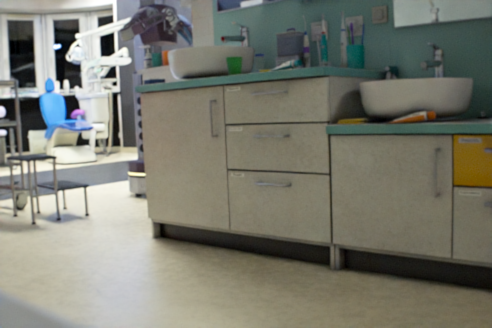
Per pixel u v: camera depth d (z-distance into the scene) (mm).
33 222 3058
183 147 2354
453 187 1628
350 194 1851
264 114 2051
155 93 2433
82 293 1795
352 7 2330
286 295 1702
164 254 2282
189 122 2314
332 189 1896
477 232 1579
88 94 7866
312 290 1736
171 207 2448
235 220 2206
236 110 2138
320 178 1923
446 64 2094
